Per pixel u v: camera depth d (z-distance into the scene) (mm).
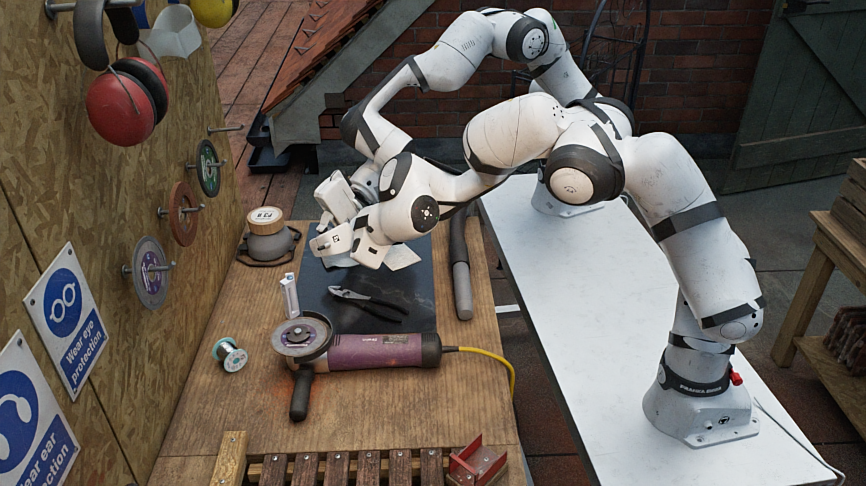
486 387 1189
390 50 3173
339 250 1279
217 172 1288
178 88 1204
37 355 734
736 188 3348
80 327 824
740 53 3266
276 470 1039
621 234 1792
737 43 3233
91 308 854
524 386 2249
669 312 1515
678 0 3096
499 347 1278
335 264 1490
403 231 1185
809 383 2261
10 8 698
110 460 901
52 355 759
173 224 1048
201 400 1161
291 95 3252
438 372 1221
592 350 1408
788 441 1204
